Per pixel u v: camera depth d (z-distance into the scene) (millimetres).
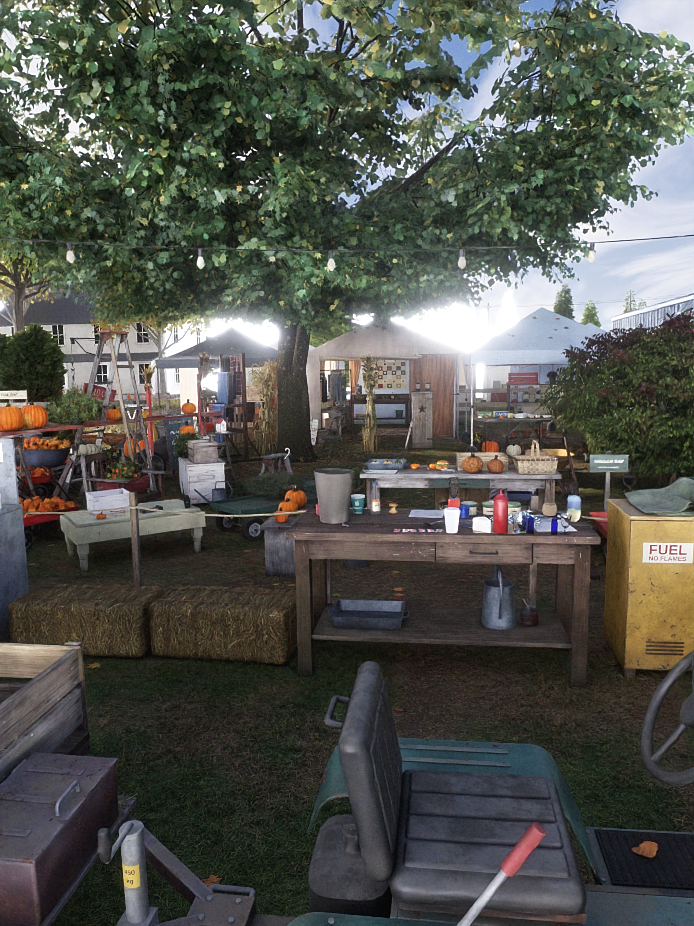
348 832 1647
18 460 9837
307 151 8502
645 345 8700
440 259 9740
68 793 1748
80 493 9657
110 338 8661
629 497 3999
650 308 21440
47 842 1606
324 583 4322
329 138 9736
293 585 5545
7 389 17607
